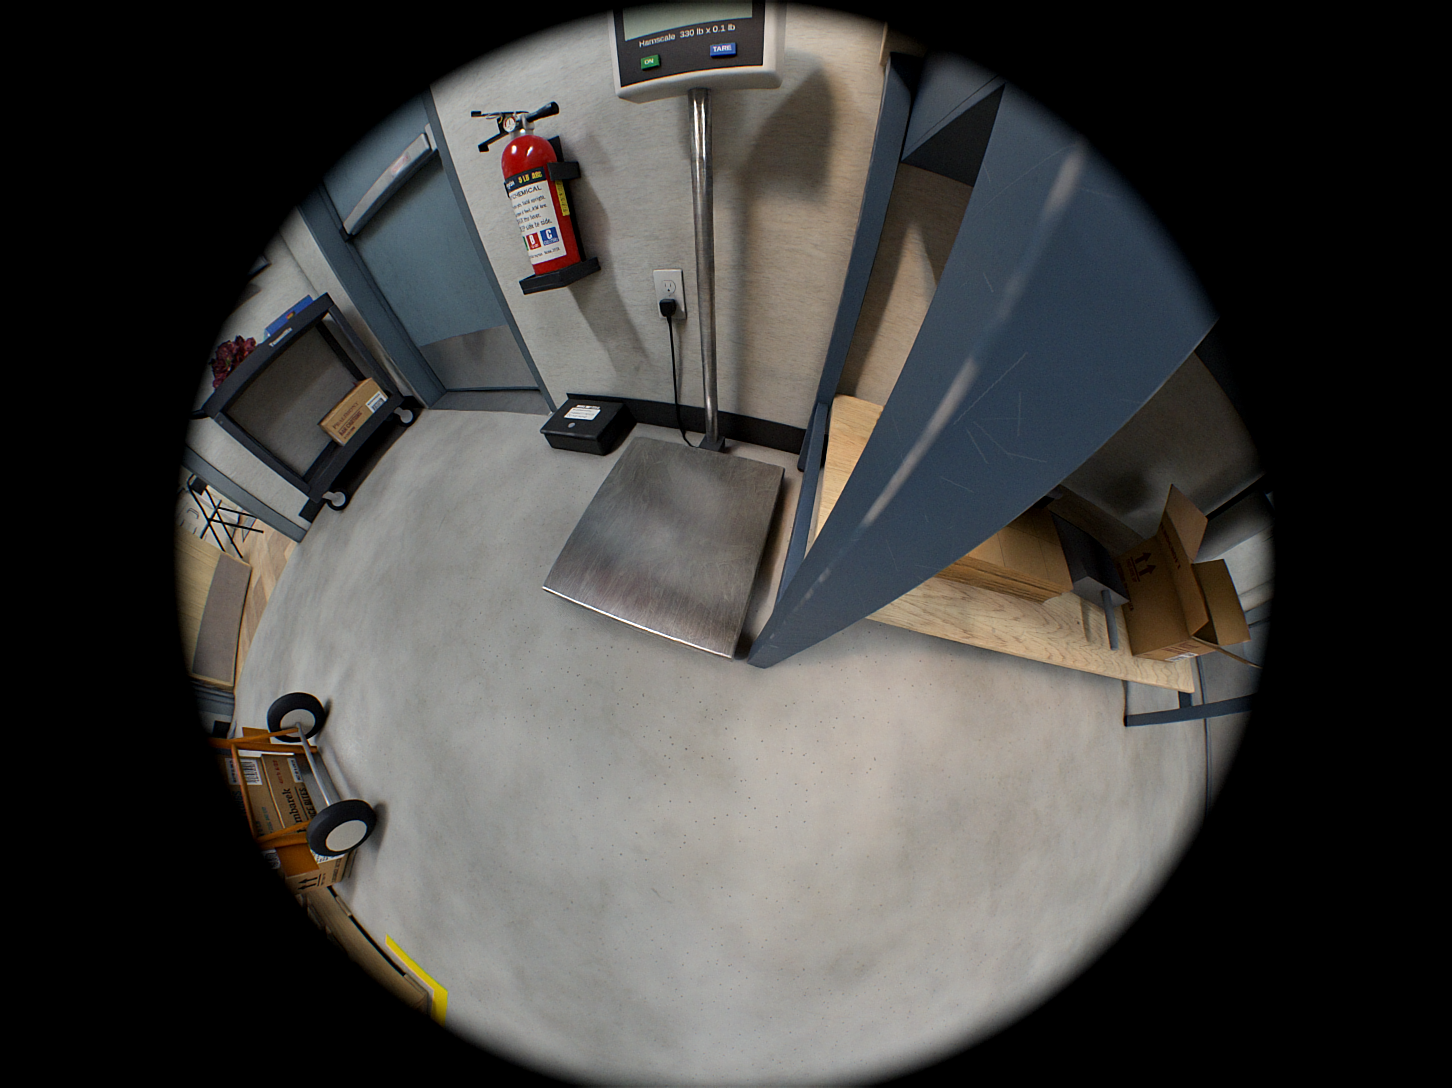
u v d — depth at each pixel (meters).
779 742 0.491
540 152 0.195
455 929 0.214
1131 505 0.415
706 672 0.556
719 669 0.558
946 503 0.063
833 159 0.217
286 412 0.479
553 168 0.230
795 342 0.543
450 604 0.605
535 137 0.171
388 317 0.663
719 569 0.576
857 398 0.611
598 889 0.337
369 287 0.501
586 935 0.278
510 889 0.306
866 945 0.264
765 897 0.341
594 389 0.818
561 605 0.616
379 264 0.443
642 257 0.440
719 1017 0.183
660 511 0.641
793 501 0.751
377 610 0.579
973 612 0.346
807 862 0.374
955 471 0.054
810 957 0.263
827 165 0.228
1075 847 0.259
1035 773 0.393
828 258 0.370
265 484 0.458
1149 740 0.323
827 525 0.138
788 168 0.248
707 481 0.681
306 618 0.529
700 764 0.472
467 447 0.901
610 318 0.587
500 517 0.734
